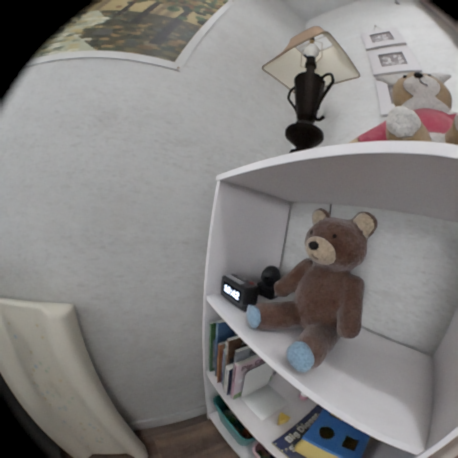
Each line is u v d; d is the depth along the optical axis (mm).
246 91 419
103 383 283
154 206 362
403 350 258
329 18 285
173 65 243
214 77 337
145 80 223
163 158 343
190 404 548
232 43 303
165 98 284
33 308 125
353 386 184
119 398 318
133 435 243
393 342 295
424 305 266
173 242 417
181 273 449
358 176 209
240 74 380
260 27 313
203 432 481
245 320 364
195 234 454
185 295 468
